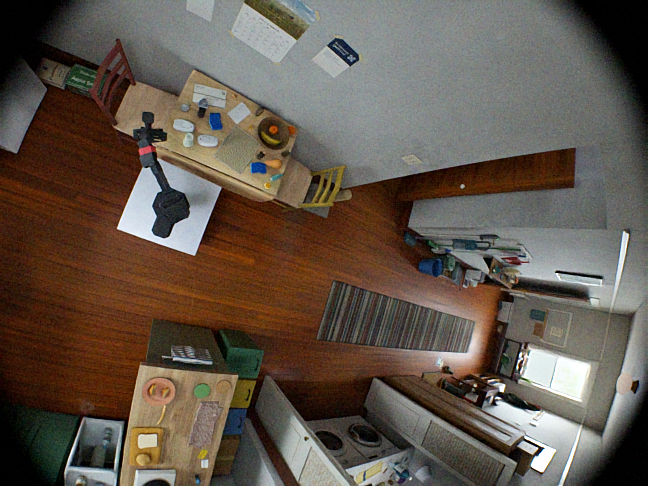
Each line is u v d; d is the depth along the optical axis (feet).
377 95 4.002
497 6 1.963
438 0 2.161
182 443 4.267
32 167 4.561
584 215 5.561
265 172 5.323
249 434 6.779
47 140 4.680
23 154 4.402
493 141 4.058
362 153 6.099
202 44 3.728
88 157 5.270
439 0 2.157
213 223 7.154
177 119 4.259
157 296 6.459
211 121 4.625
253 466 6.085
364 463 7.304
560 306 16.749
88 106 5.101
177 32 3.508
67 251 5.187
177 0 2.857
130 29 3.506
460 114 3.759
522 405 14.816
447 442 7.675
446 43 2.650
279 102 4.976
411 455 8.825
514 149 4.020
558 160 6.071
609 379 12.477
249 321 7.965
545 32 1.972
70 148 5.008
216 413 4.624
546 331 17.087
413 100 3.842
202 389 4.444
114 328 5.883
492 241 9.130
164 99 4.932
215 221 7.180
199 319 7.117
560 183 5.779
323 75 3.898
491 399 14.109
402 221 11.203
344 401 10.521
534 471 7.239
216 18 3.134
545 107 2.902
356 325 10.472
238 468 6.711
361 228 10.217
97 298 5.633
